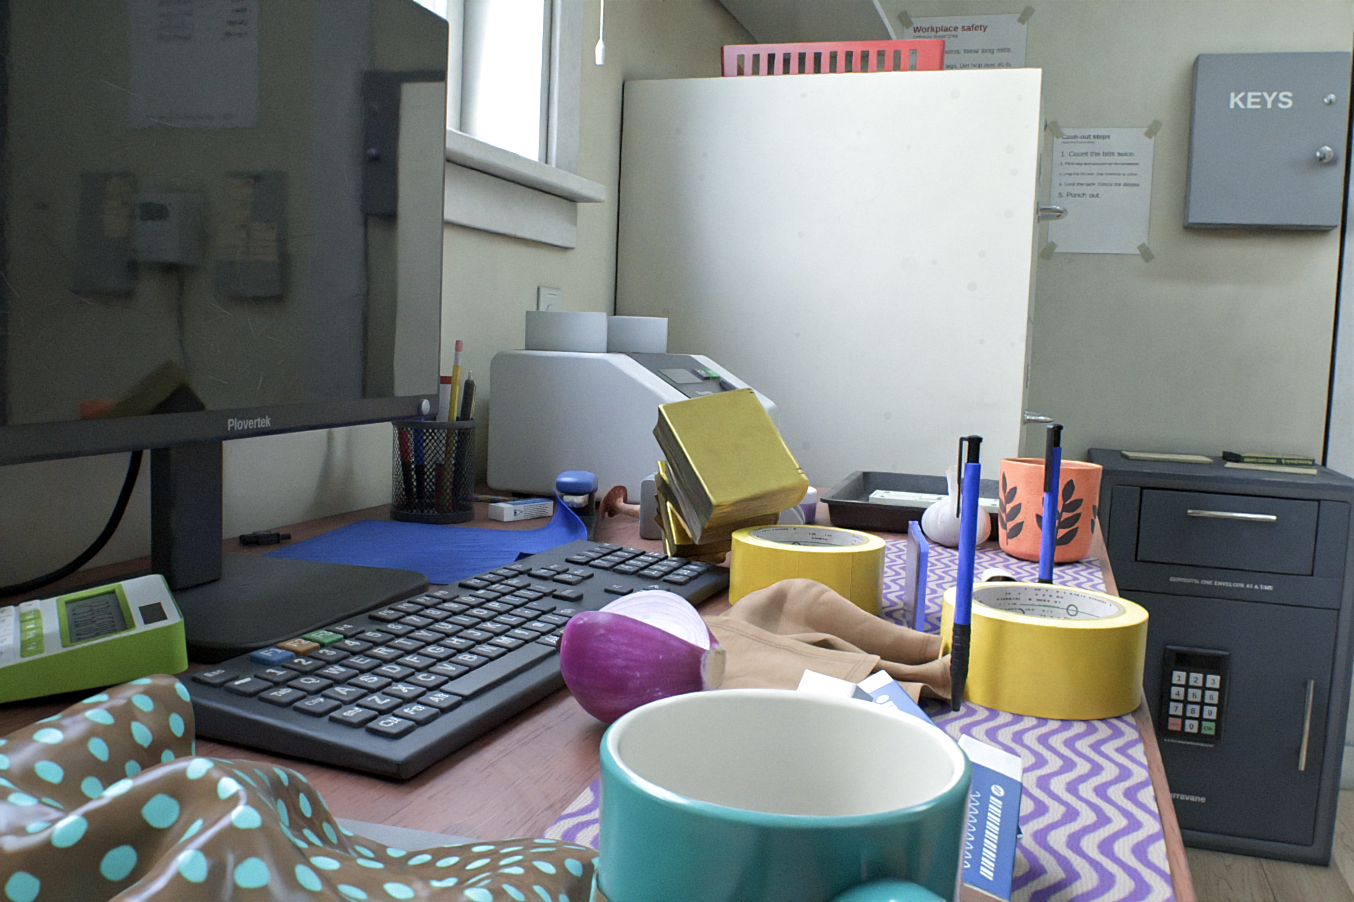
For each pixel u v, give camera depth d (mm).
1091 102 2492
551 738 508
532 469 1227
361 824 401
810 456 1678
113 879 256
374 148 820
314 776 452
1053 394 2566
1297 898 1908
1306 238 2374
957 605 557
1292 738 2036
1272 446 2426
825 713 276
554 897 322
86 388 569
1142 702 593
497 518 1098
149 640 532
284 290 727
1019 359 1573
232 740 475
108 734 329
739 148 1678
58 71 536
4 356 518
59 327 549
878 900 196
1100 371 2530
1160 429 2498
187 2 619
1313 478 2044
